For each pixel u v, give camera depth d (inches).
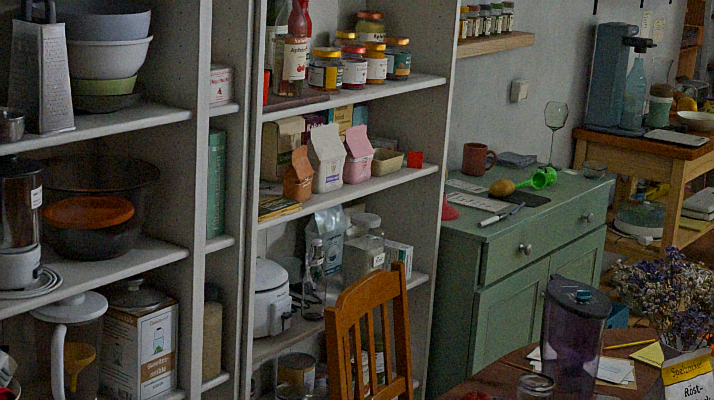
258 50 86.87
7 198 73.27
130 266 81.83
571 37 165.30
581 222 137.75
